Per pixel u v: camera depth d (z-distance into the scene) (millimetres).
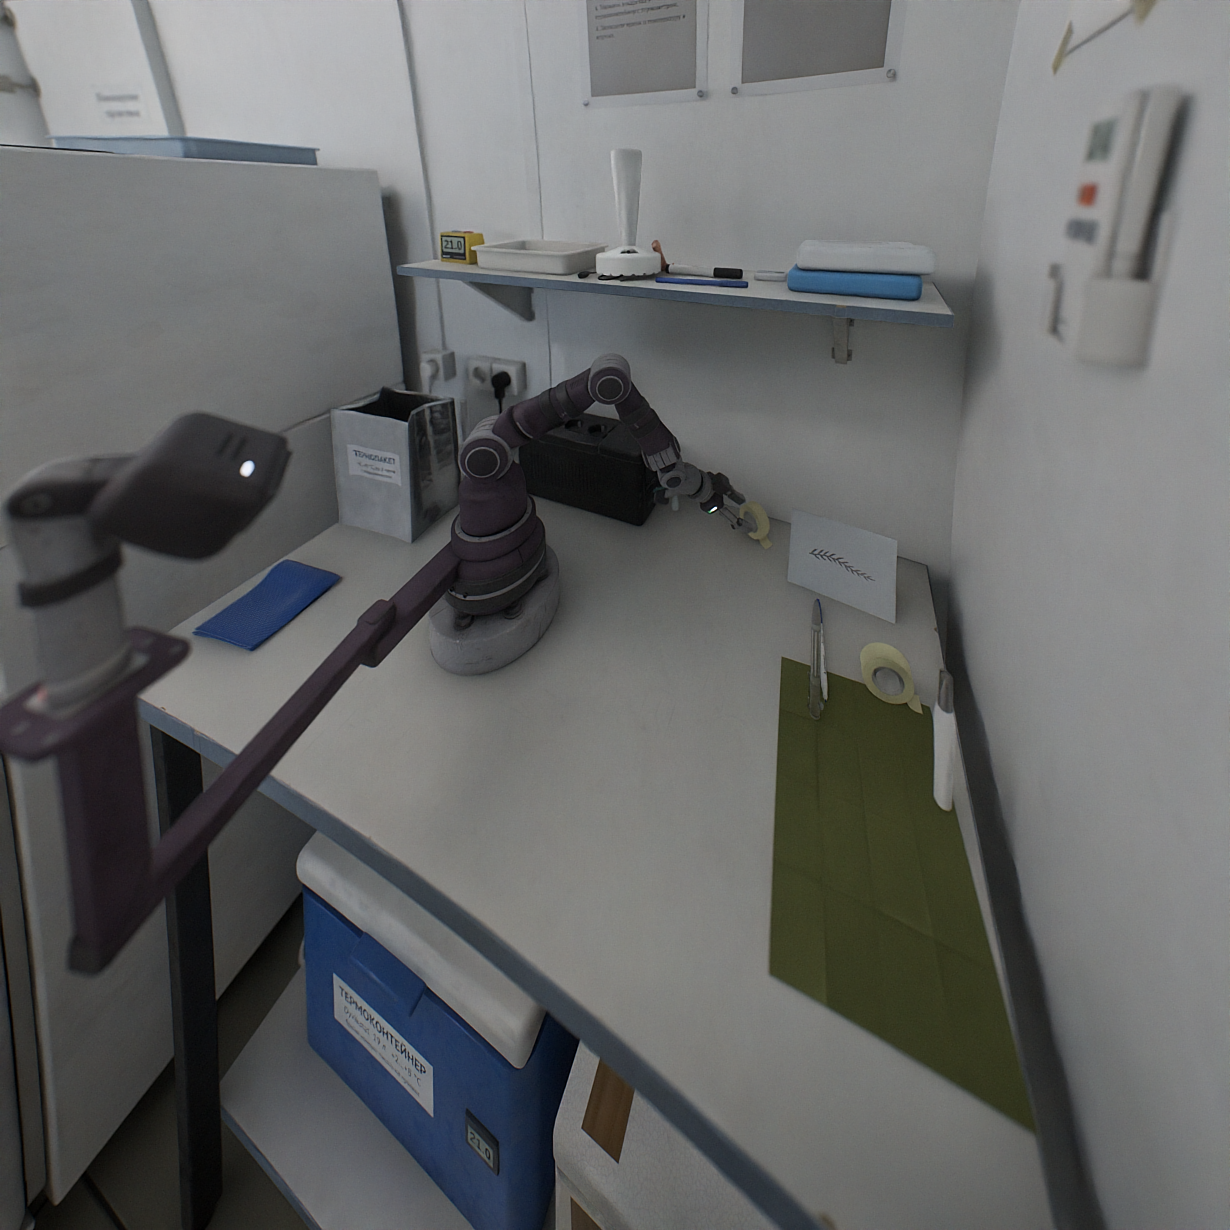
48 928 787
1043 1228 352
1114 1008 337
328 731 587
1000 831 546
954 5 657
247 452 352
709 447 921
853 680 622
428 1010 731
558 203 957
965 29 656
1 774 731
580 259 804
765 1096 381
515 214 1004
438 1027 726
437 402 887
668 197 861
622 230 761
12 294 673
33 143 1705
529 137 953
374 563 811
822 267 629
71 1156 857
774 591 739
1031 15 575
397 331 1127
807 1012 409
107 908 355
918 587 756
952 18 660
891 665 590
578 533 854
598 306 964
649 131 853
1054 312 333
